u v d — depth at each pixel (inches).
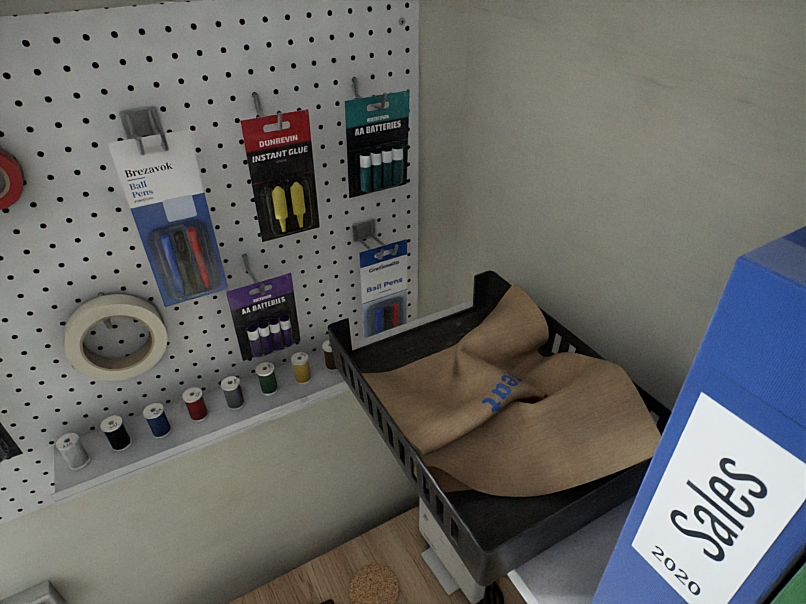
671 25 18.81
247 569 44.62
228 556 42.47
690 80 18.80
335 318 33.73
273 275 29.85
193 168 21.95
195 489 36.82
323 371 32.99
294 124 23.01
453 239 36.34
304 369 31.45
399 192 31.07
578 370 24.36
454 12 27.87
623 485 19.22
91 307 24.76
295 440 39.17
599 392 20.98
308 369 31.81
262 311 27.82
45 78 20.35
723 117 18.17
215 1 21.72
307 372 31.77
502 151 29.23
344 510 47.05
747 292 8.48
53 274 24.17
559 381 24.86
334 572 43.34
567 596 17.88
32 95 20.43
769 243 8.72
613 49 21.17
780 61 16.17
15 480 28.70
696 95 18.77
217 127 24.30
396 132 26.15
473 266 35.55
